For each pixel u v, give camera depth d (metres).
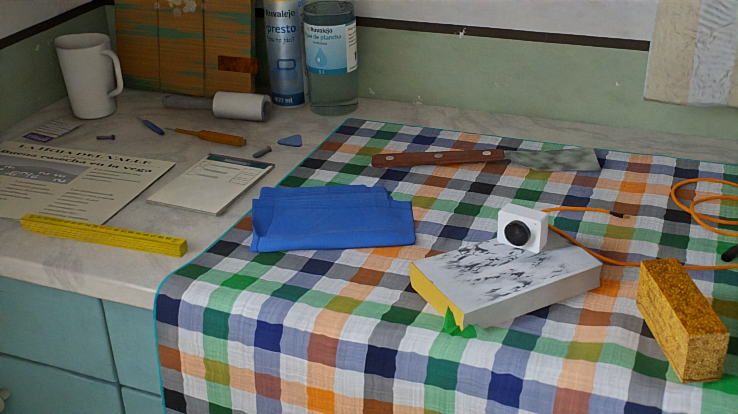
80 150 1.297
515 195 1.134
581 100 1.329
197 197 1.148
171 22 1.463
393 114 1.392
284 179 1.197
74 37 1.425
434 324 0.888
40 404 1.185
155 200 1.144
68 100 1.497
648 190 1.130
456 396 0.859
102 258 1.031
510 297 0.881
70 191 1.179
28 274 1.038
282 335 0.911
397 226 1.059
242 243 1.049
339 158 1.251
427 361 0.858
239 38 1.423
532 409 0.826
